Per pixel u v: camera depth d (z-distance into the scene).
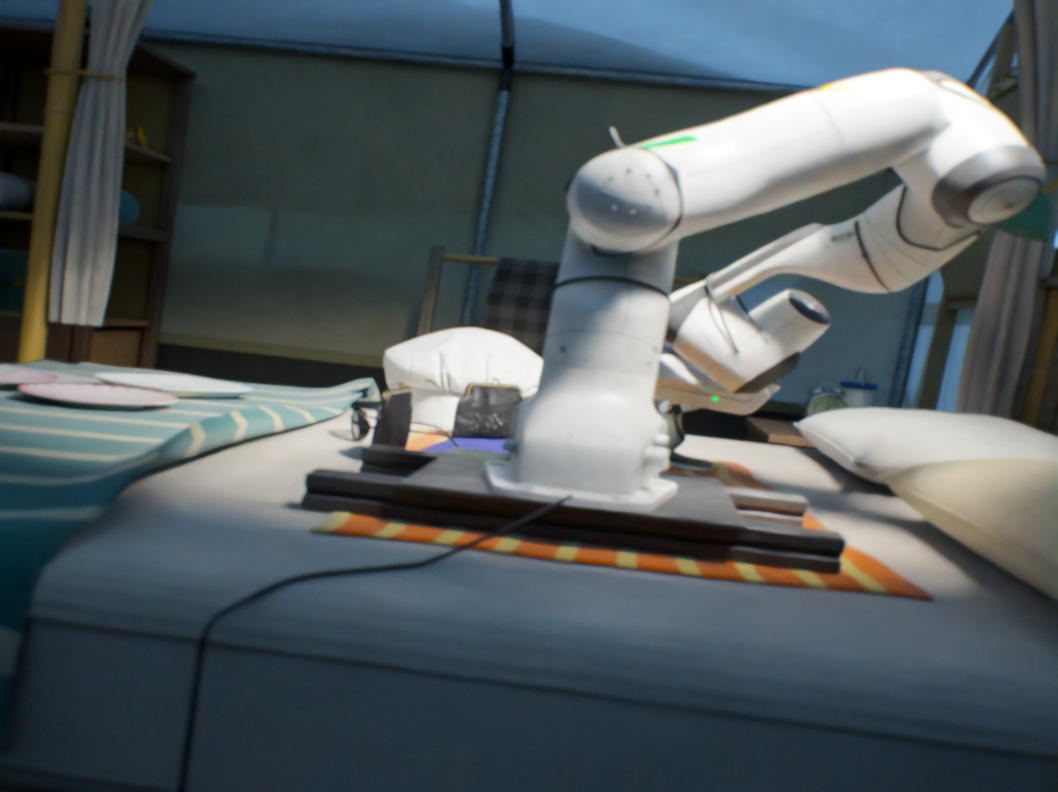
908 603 0.867
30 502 0.863
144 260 3.638
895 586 0.916
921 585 0.941
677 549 0.948
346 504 0.974
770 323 1.331
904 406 3.475
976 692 0.678
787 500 1.140
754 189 0.983
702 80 3.427
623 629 0.711
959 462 1.172
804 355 3.541
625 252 1.021
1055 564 0.816
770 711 0.674
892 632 0.772
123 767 0.722
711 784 0.684
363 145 3.597
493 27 3.380
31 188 3.396
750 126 0.983
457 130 3.575
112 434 1.296
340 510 0.975
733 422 3.573
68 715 0.722
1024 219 1.868
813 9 3.096
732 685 0.680
